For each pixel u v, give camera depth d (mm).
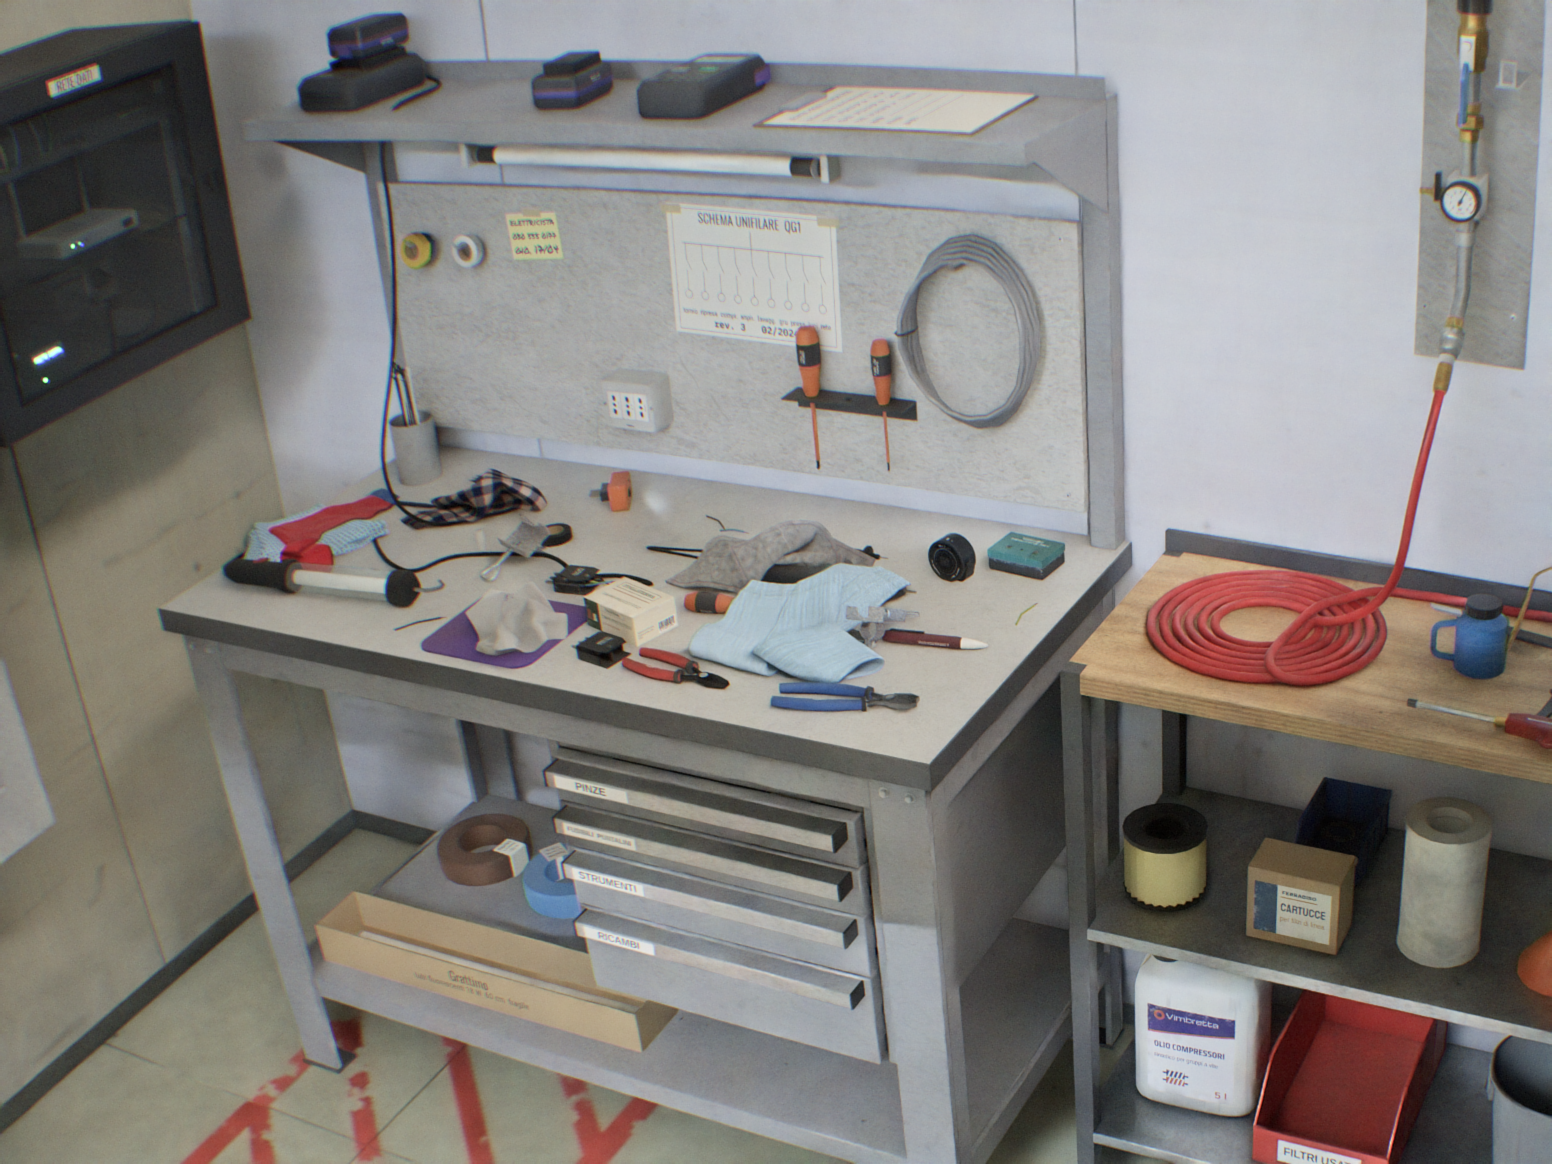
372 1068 3328
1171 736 3008
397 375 3107
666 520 3011
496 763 3645
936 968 2590
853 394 2876
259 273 3302
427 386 3201
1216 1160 2929
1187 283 2648
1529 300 2466
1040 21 2526
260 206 3221
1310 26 2390
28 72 2506
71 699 3179
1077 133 2442
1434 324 2535
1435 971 2675
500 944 3213
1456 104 2367
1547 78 2307
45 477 3022
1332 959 2705
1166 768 3042
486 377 3140
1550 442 2560
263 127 2741
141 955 3450
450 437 3320
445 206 2992
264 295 3324
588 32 2795
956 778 2522
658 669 2578
